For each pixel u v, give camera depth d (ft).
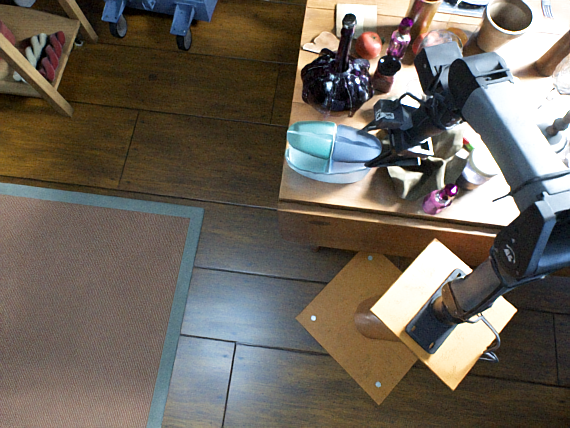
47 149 5.626
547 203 1.402
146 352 4.784
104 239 5.209
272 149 5.652
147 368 4.729
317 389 4.689
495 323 2.717
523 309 5.028
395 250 3.512
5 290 4.998
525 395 4.687
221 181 5.496
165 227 5.266
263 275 5.137
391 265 5.109
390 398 4.664
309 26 3.293
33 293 4.989
